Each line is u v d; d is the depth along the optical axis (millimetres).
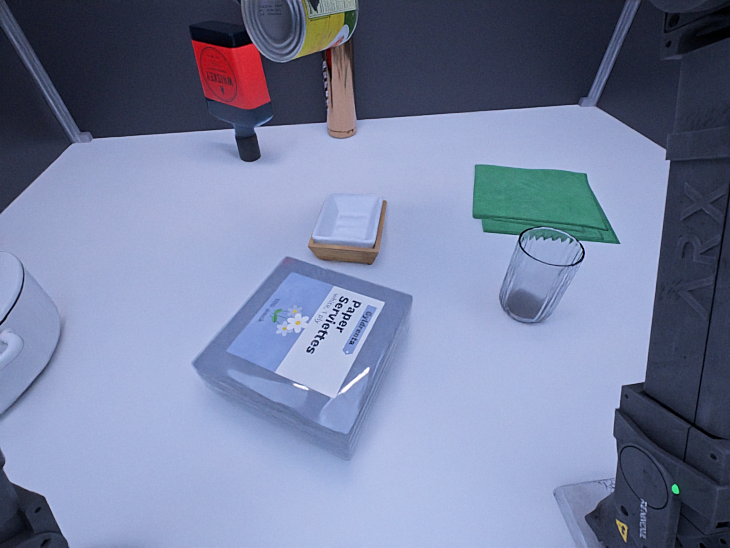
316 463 323
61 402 370
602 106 884
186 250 538
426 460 322
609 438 332
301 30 336
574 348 402
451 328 425
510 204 592
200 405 364
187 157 754
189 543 283
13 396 359
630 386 222
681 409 192
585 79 874
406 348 407
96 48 713
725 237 162
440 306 450
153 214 608
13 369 355
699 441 179
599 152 730
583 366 386
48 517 185
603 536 260
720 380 171
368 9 723
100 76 747
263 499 303
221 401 367
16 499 172
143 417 356
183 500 304
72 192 664
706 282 171
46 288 488
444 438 336
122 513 298
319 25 348
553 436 335
